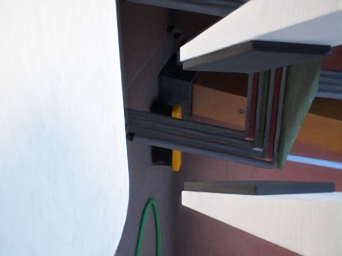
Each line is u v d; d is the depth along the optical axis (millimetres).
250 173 2930
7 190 289
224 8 1832
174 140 2176
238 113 2604
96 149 359
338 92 2320
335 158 2720
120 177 398
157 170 2886
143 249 2967
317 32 135
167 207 3126
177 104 2676
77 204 354
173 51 2721
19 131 286
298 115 2078
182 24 2639
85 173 354
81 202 358
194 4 1848
